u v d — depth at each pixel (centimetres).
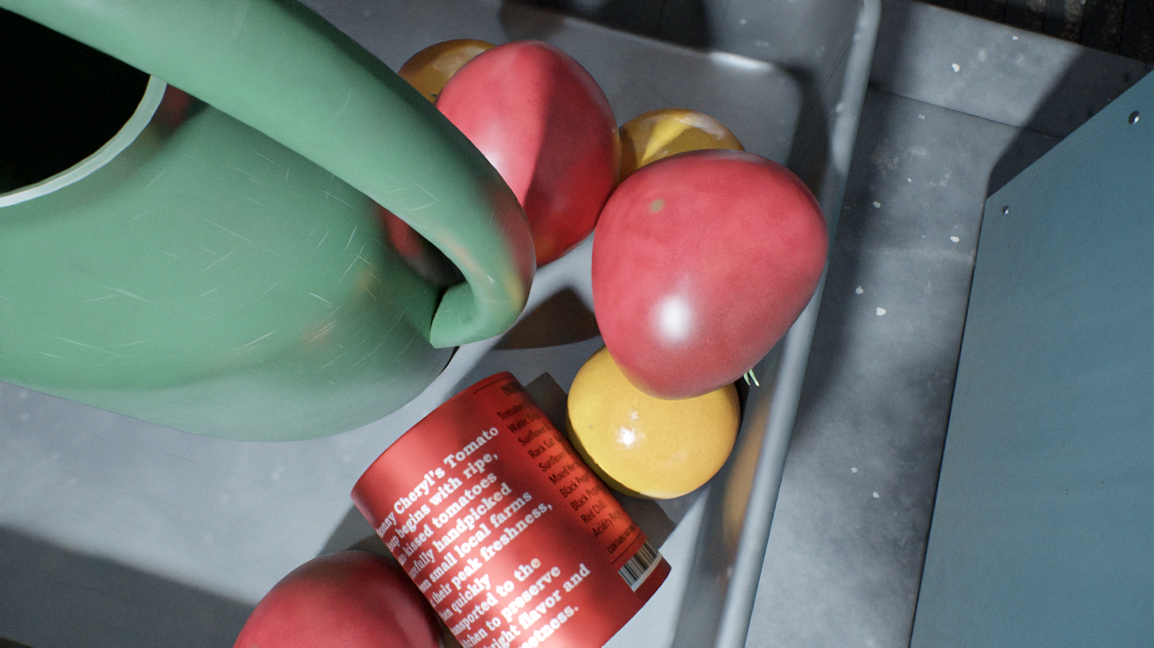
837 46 37.7
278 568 37.0
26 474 37.8
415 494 29.8
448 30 44.3
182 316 22.3
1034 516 47.3
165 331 22.4
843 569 66.6
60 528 37.2
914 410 70.0
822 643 65.1
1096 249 48.7
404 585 31.8
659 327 27.1
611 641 36.6
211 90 14.8
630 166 35.0
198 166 20.6
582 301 40.6
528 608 28.7
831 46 39.0
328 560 32.2
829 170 33.0
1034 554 46.3
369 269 25.2
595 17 44.1
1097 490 42.2
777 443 30.1
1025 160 76.3
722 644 28.4
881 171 75.7
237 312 22.8
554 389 39.4
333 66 15.9
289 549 37.3
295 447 38.4
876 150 76.2
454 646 36.4
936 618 55.7
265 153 21.9
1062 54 79.3
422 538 29.9
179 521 37.5
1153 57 96.6
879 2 35.2
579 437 33.2
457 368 39.6
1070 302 50.0
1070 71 78.9
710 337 26.9
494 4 44.7
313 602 29.9
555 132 27.6
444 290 34.0
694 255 26.6
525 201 28.1
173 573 36.9
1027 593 45.9
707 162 28.2
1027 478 49.2
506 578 28.9
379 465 30.3
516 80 27.3
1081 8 98.1
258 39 14.8
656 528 37.9
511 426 31.2
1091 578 40.7
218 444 38.4
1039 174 58.9
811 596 66.0
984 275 63.6
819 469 68.6
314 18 15.7
